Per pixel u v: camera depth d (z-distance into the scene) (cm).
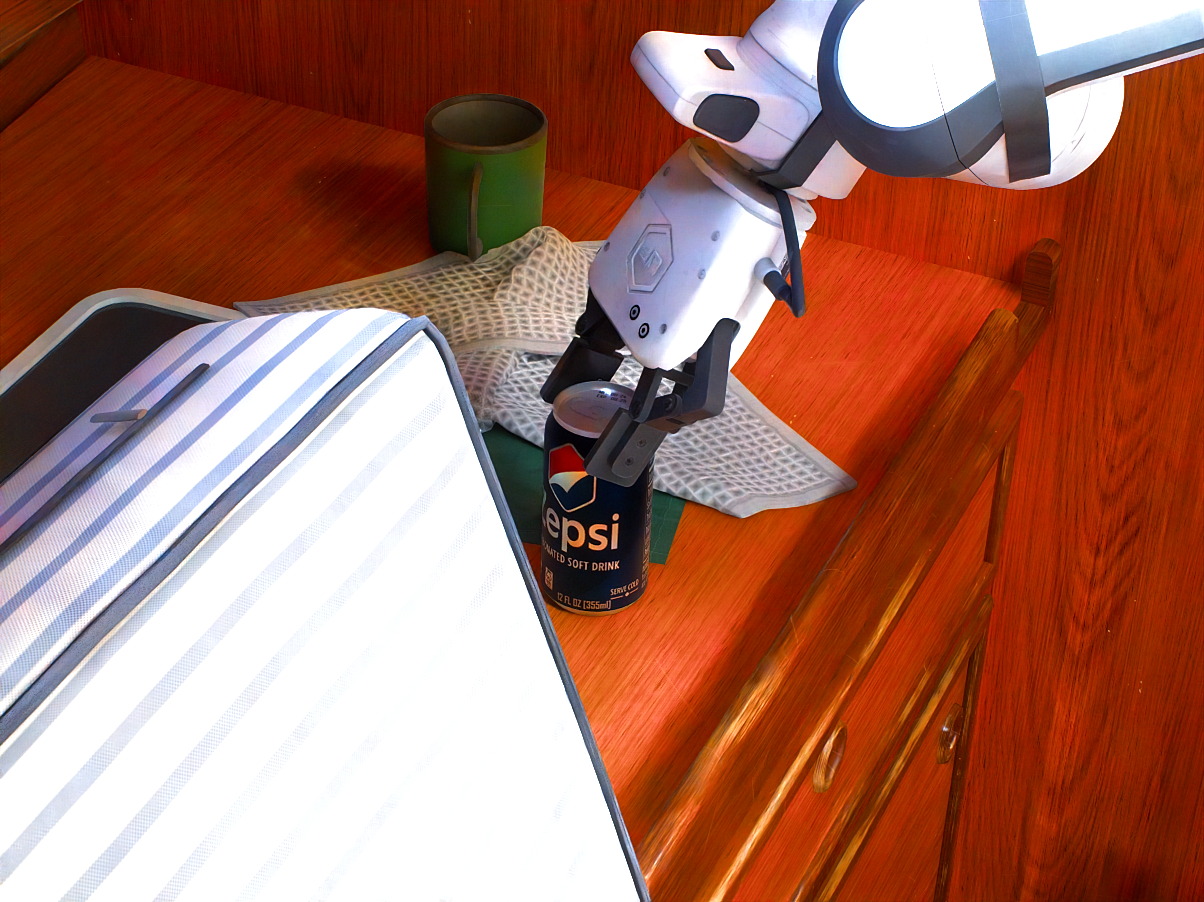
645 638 139.3
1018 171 118.9
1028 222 169.9
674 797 122.9
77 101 190.3
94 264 170.6
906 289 171.4
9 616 71.4
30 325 163.9
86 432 82.3
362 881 78.4
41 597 72.0
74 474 79.1
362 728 79.0
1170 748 186.8
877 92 112.7
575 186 181.9
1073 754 190.9
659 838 120.4
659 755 131.4
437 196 169.9
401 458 82.6
